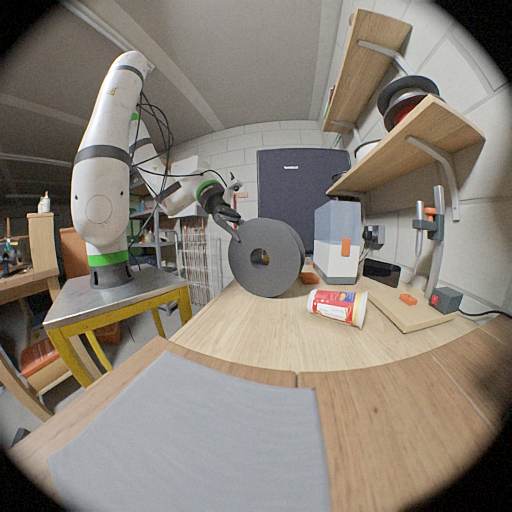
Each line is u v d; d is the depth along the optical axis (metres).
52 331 0.085
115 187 0.169
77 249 0.674
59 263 2.244
